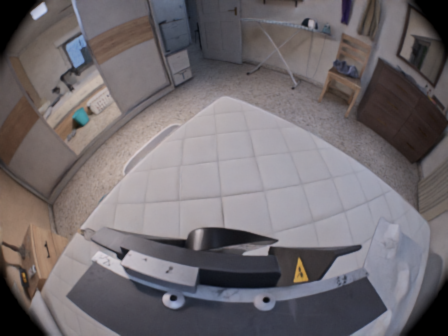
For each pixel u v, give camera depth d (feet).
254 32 5.787
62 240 1.943
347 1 1.866
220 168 1.483
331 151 1.500
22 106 1.252
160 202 1.318
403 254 0.621
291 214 1.172
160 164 1.564
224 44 7.064
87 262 0.916
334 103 5.139
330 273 0.823
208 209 1.261
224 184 1.384
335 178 1.308
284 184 1.335
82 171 4.047
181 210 1.267
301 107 4.937
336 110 4.855
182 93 5.977
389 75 2.300
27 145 1.858
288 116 4.657
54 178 3.254
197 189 1.373
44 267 0.850
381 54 2.550
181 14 9.575
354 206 1.111
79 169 4.122
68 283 0.690
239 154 1.560
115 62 3.565
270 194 1.294
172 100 5.726
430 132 1.724
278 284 0.280
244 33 6.138
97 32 2.292
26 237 0.900
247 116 1.892
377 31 1.979
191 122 1.905
